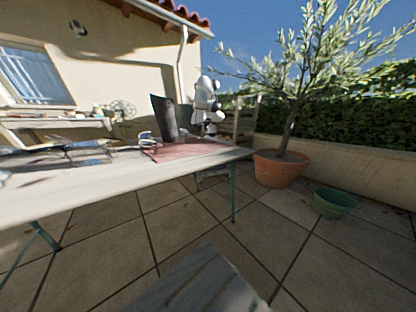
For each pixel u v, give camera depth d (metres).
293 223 0.808
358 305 0.459
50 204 0.188
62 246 0.660
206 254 0.301
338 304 0.462
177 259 0.603
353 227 0.782
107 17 1.659
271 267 0.573
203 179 1.361
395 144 1.112
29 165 0.332
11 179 0.260
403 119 1.056
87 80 1.783
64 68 1.623
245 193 1.121
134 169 0.311
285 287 0.507
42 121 1.379
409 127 1.100
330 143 1.233
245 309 0.216
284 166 0.971
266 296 0.481
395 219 0.846
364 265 0.583
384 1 0.413
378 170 0.975
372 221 0.828
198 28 1.943
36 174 0.285
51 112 1.660
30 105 1.561
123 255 0.619
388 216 0.871
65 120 1.478
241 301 0.225
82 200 0.200
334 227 0.781
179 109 2.288
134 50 1.943
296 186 1.235
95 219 0.831
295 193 1.123
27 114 1.432
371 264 0.587
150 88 2.275
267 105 1.864
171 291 0.237
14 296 0.477
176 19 1.747
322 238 0.712
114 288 0.501
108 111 2.059
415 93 0.958
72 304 0.458
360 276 0.543
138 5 1.507
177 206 0.955
